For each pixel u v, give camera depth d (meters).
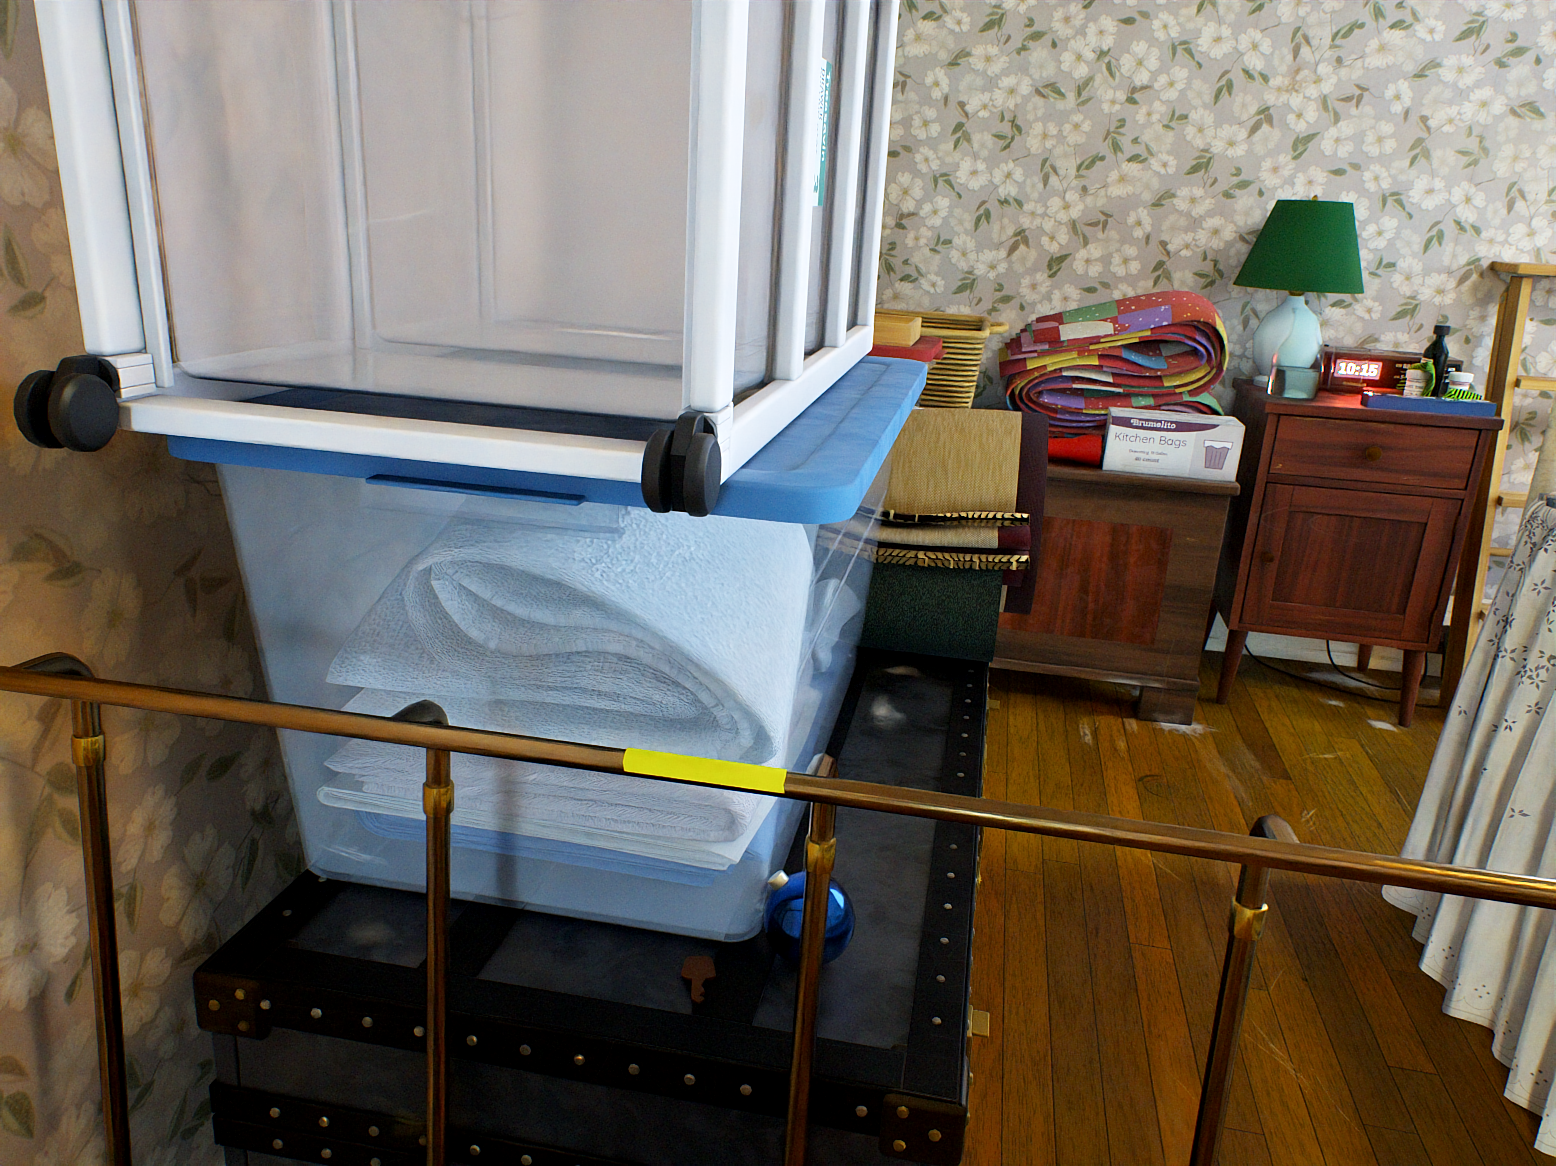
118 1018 0.687
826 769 0.536
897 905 0.795
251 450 0.643
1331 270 2.295
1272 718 2.402
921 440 1.324
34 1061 0.721
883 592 1.188
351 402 0.761
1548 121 2.360
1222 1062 0.564
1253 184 2.488
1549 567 1.486
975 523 1.185
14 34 0.627
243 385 0.725
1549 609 1.441
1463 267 2.464
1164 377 2.329
